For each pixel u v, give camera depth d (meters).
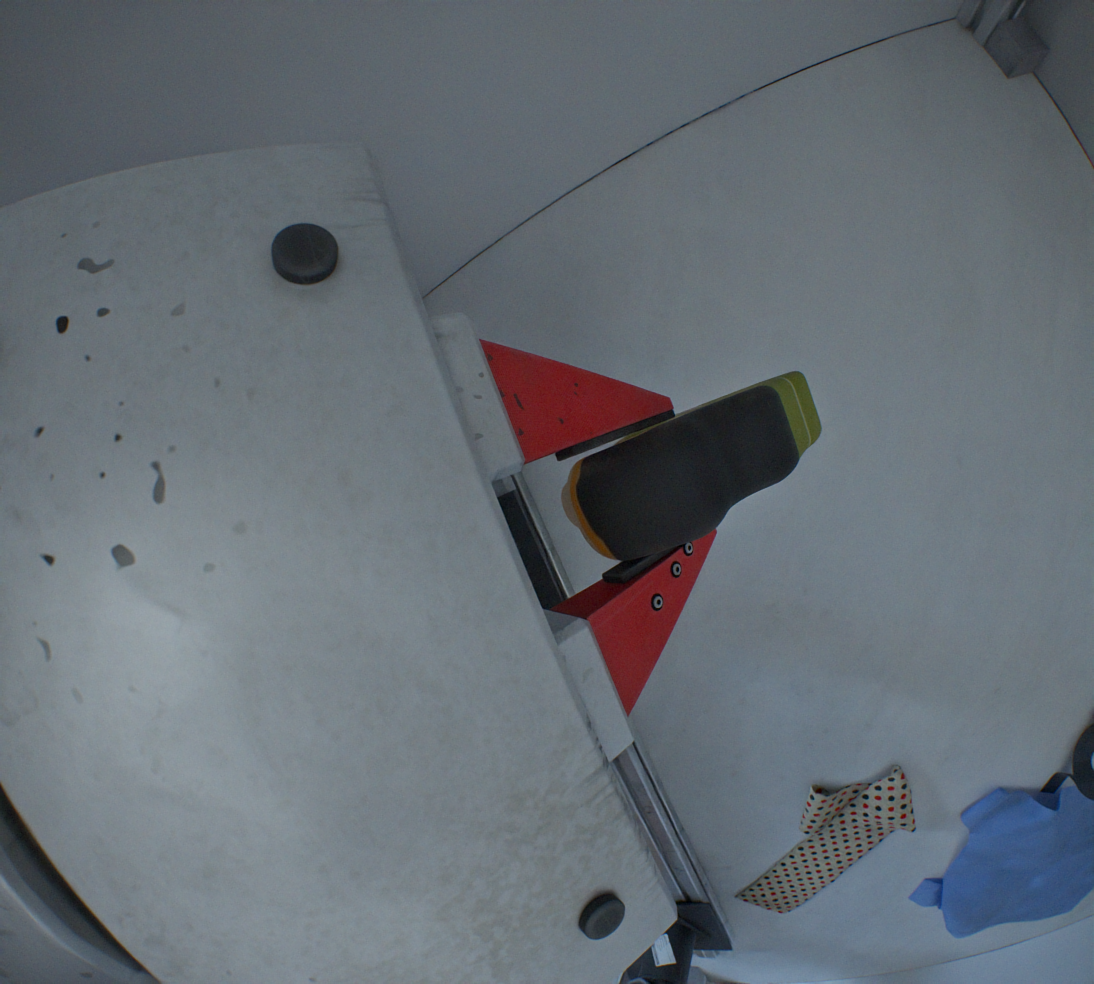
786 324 0.300
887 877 0.328
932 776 0.299
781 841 0.376
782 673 0.350
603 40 0.188
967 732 0.281
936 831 0.299
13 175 0.084
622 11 0.168
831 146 0.251
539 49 0.184
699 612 0.372
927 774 0.301
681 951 0.359
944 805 0.294
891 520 0.293
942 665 0.287
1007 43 0.138
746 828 0.391
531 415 0.071
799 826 0.365
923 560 0.286
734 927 0.425
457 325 0.063
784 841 0.375
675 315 0.333
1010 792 0.261
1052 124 0.158
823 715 0.339
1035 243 0.198
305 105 0.160
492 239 0.375
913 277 0.251
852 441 0.296
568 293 0.365
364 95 0.172
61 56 0.059
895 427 0.280
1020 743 0.256
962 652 0.278
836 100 0.238
